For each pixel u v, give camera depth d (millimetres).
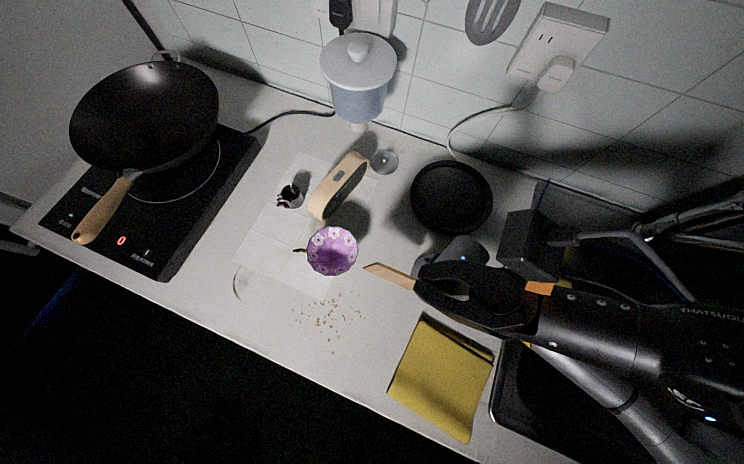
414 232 562
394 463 1101
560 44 356
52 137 595
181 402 1167
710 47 325
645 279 614
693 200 515
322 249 518
